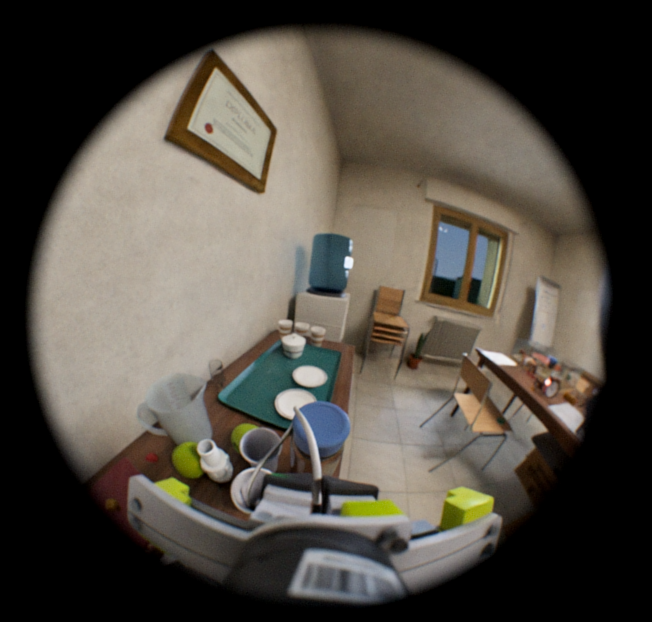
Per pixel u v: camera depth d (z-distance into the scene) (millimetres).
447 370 2088
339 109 887
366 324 2353
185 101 121
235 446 243
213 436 283
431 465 795
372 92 629
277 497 50
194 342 411
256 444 251
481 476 589
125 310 206
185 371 382
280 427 352
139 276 226
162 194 216
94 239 117
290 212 838
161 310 294
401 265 2029
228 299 536
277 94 348
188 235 322
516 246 1444
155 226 230
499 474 538
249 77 203
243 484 164
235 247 510
